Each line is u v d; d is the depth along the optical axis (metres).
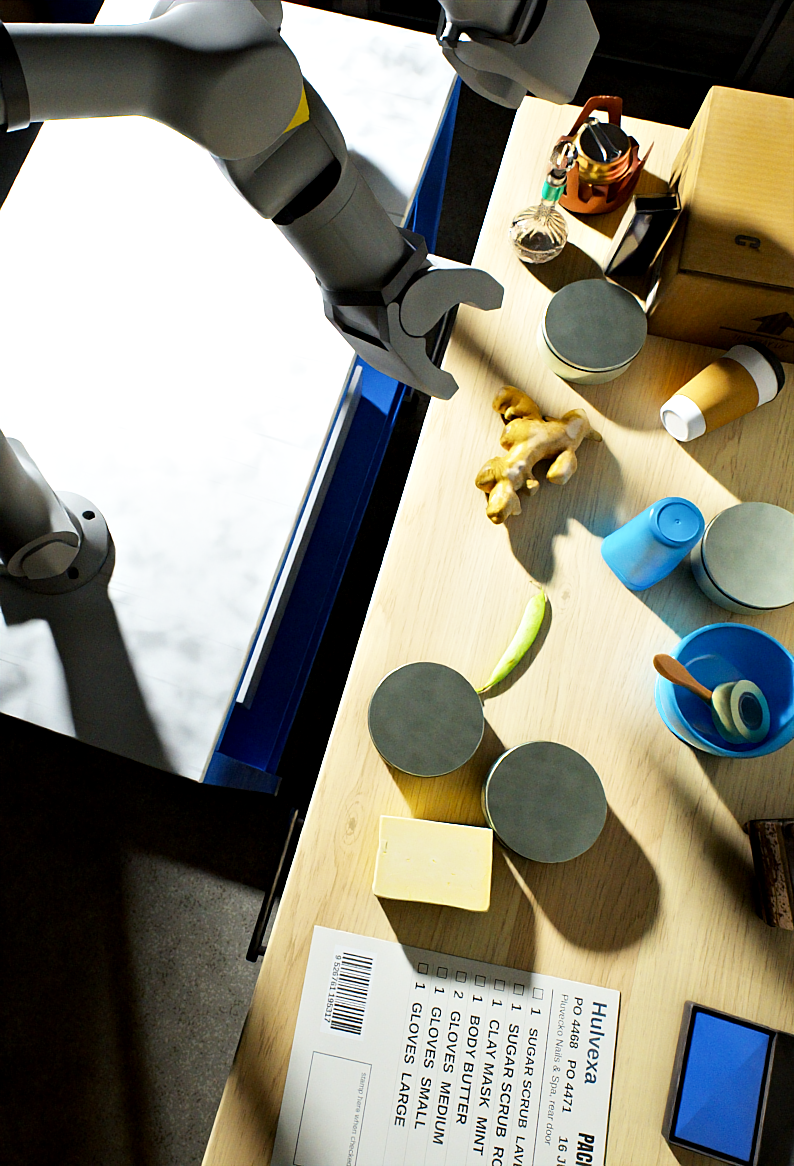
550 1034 0.706
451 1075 0.701
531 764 0.732
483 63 0.722
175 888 1.570
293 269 0.883
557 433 0.809
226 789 1.613
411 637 0.801
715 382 0.794
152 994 1.524
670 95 1.981
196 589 0.797
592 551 0.814
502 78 0.771
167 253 0.896
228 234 0.898
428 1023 0.712
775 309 0.784
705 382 0.799
